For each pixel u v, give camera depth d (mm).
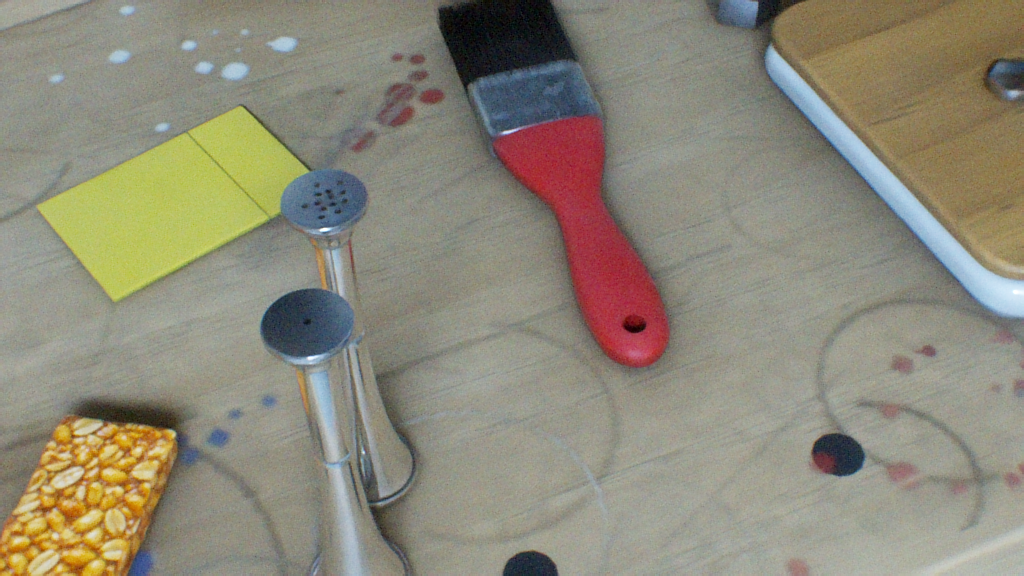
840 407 539
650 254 592
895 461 523
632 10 699
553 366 555
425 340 564
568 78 641
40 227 609
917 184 575
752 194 614
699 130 641
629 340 546
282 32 692
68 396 549
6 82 672
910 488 515
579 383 549
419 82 666
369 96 660
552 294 579
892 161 585
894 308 571
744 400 542
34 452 532
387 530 508
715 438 531
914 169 580
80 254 594
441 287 583
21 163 635
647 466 523
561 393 546
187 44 687
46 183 626
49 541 489
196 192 617
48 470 509
